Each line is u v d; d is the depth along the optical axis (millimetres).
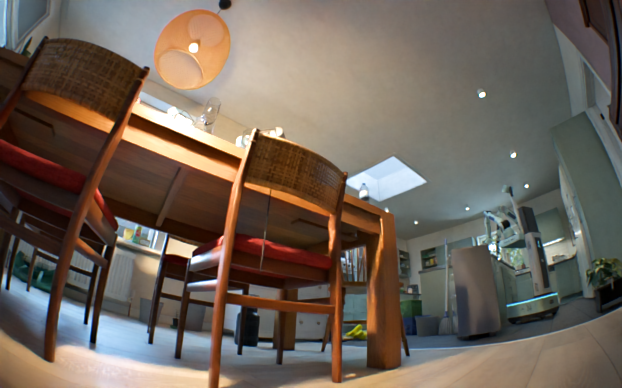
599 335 414
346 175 1079
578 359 336
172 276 1385
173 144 761
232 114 3445
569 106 2609
